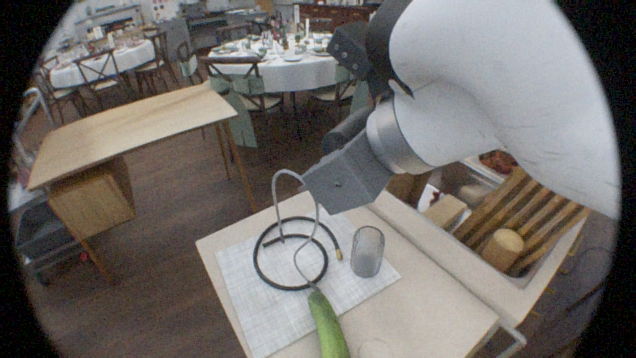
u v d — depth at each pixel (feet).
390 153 0.704
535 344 3.557
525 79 0.253
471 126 0.550
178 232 5.626
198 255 5.151
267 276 1.859
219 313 4.241
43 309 4.108
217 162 7.660
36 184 3.015
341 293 1.744
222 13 19.169
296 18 7.400
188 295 4.491
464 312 1.603
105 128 4.152
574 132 0.253
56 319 3.999
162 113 4.451
